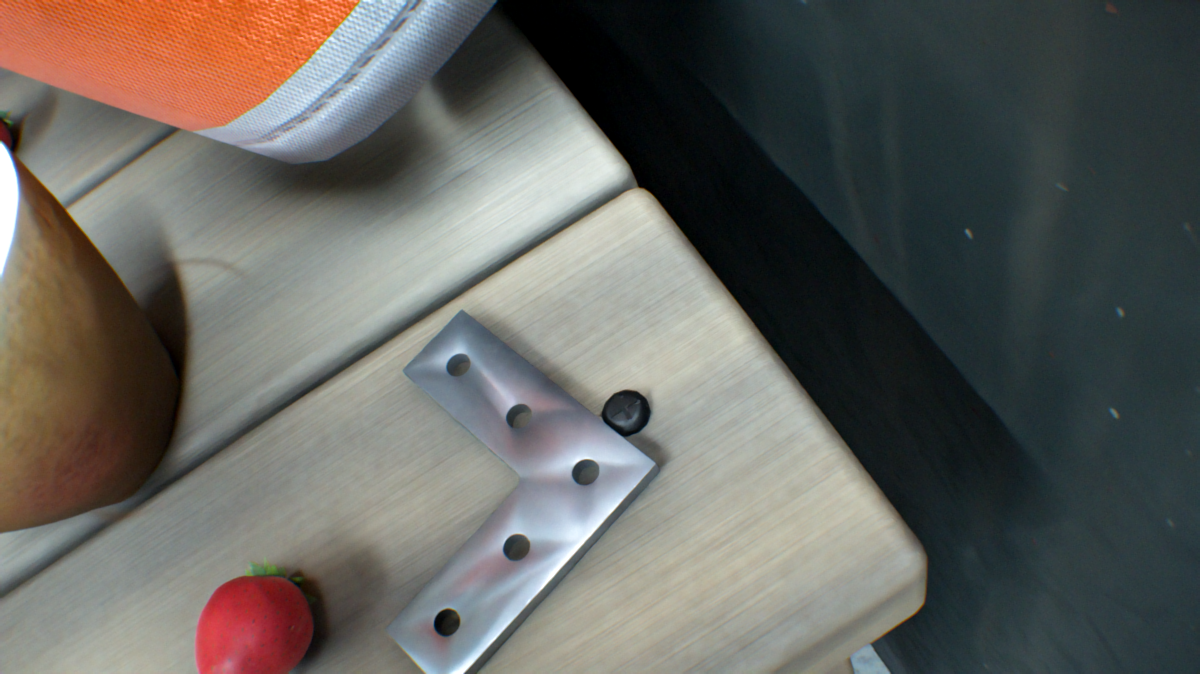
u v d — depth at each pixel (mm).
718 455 207
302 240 264
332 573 216
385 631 207
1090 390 185
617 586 199
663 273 230
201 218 278
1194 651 202
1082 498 218
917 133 192
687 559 198
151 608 224
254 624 190
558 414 215
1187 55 109
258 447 237
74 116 320
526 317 234
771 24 229
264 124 190
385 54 183
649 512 205
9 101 337
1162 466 173
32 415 181
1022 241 177
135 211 288
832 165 249
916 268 236
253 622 190
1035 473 238
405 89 193
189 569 226
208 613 192
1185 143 118
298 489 228
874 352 313
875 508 193
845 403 393
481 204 253
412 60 187
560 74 570
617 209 241
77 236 205
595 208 251
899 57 180
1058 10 127
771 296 406
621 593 198
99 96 175
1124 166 134
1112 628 245
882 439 369
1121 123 129
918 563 188
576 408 215
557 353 227
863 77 200
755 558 195
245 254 267
